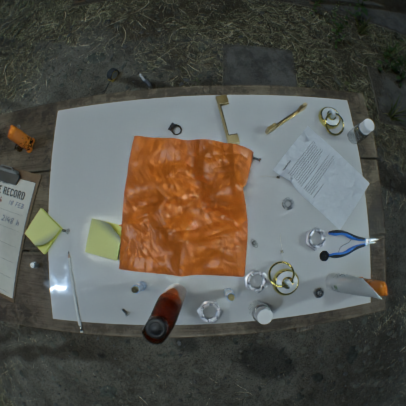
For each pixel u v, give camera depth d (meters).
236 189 0.580
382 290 0.498
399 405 1.241
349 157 0.646
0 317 0.580
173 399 1.288
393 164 1.492
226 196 0.590
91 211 0.623
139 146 0.642
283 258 0.609
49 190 0.631
